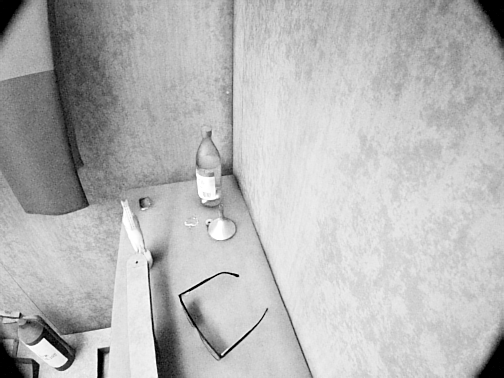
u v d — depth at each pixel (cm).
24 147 45.5
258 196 59.3
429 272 17.3
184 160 79.2
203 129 59.6
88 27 51.8
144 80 62.5
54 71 41.5
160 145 74.0
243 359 42.3
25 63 38.4
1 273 82.6
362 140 22.8
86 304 106.2
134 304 41.8
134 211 68.3
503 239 11.9
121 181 77.0
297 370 41.2
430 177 16.4
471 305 14.0
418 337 18.5
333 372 33.4
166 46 59.4
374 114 20.9
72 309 105.6
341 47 23.6
